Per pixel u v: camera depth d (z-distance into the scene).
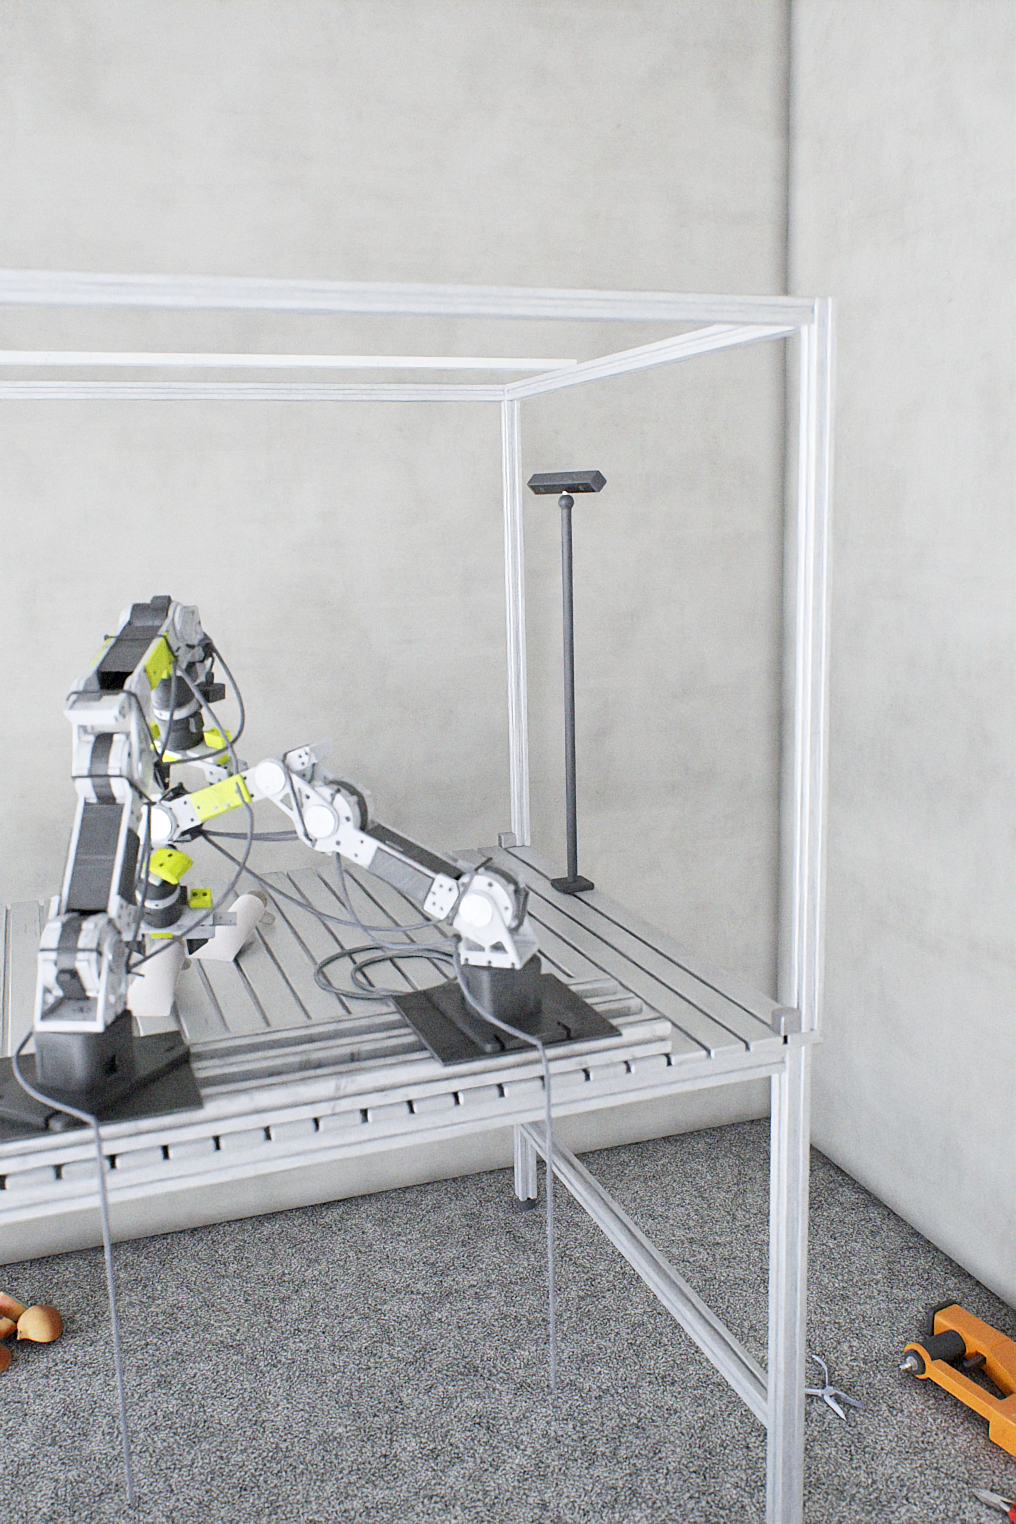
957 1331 2.240
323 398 2.353
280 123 2.416
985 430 2.250
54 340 2.354
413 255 2.535
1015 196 2.135
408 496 2.610
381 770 2.687
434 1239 2.659
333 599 2.596
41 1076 1.445
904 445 2.465
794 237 2.758
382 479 2.588
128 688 1.523
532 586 2.727
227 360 2.025
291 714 2.607
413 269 2.539
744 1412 2.129
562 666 2.779
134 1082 1.449
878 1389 2.176
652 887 2.939
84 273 1.238
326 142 2.448
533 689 2.766
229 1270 2.568
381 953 2.018
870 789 2.665
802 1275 1.752
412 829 2.731
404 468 2.598
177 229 2.389
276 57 2.395
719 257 2.740
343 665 2.625
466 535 2.663
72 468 2.399
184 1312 2.436
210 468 2.478
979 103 2.196
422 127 2.500
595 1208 2.357
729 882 3.003
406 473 2.601
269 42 2.387
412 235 2.528
